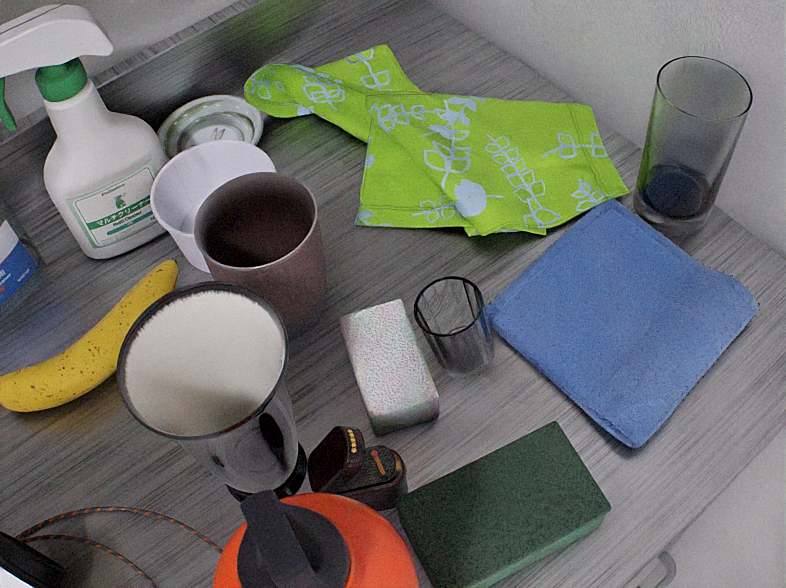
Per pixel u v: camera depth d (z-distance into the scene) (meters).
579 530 0.434
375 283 0.574
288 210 0.530
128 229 0.589
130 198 0.569
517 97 0.679
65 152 0.527
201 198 0.621
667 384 0.486
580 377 0.505
